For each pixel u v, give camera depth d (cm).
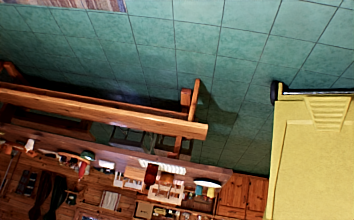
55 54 245.3
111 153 221.6
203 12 163.6
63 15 191.0
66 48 232.2
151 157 213.4
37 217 500.3
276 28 162.0
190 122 217.2
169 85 256.8
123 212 513.6
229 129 324.4
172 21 176.6
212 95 257.5
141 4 167.6
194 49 199.3
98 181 540.6
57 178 528.2
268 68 200.8
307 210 158.9
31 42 233.5
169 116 234.1
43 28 210.4
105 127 419.0
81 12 184.7
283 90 223.3
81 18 190.8
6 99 254.1
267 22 159.3
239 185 477.6
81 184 538.7
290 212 162.4
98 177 544.1
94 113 235.1
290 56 182.6
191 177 243.6
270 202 168.4
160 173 256.3
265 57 189.9
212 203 514.0
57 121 324.2
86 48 226.3
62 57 247.9
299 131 184.6
